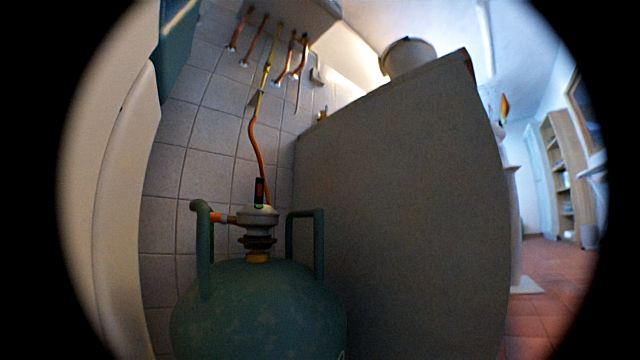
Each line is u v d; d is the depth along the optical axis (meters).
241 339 0.126
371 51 1.488
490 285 0.176
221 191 0.444
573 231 1.051
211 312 0.140
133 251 0.191
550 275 0.649
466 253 0.214
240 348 0.118
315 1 0.455
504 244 0.174
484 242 0.197
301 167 0.587
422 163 0.288
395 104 0.339
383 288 0.310
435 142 0.272
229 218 0.248
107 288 0.096
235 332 0.129
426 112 0.286
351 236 0.391
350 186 0.412
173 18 0.135
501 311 0.153
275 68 0.621
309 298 0.199
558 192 1.387
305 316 0.174
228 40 0.470
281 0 0.442
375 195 0.357
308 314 0.178
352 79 1.068
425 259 0.262
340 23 1.147
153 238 0.297
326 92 0.834
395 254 0.305
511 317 0.467
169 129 0.347
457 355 0.176
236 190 0.477
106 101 0.078
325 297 0.224
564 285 0.464
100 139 0.086
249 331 0.134
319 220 0.261
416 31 1.242
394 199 0.323
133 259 0.188
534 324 0.349
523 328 0.364
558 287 0.483
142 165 0.221
